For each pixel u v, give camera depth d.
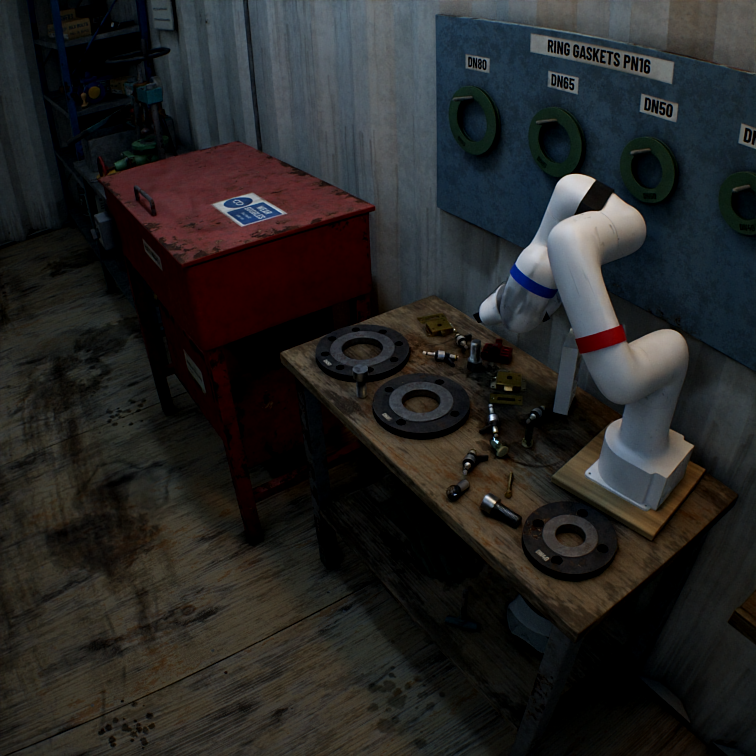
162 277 1.604
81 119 3.886
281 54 1.916
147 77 2.992
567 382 1.201
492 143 1.238
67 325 3.050
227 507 2.053
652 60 0.882
